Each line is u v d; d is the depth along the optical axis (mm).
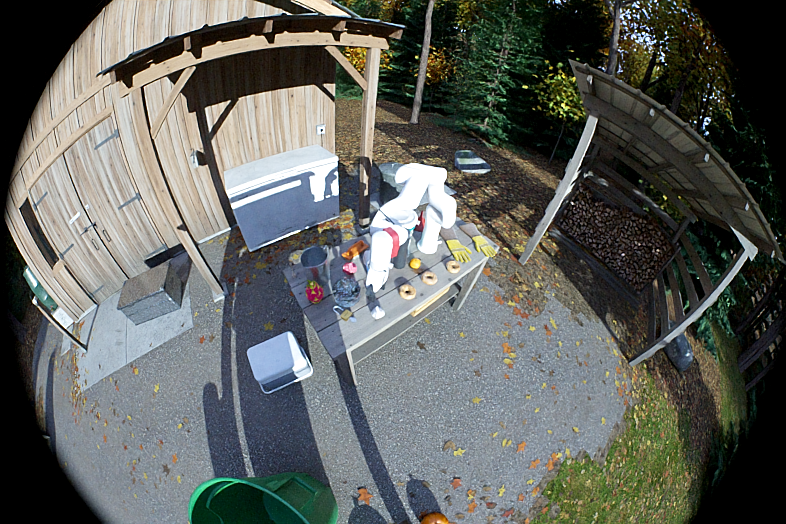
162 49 601
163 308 1486
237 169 1969
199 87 1214
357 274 1217
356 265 1261
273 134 2167
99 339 955
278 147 2320
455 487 997
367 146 1971
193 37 485
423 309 1736
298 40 949
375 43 1266
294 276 1139
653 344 1332
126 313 1173
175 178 1608
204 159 1759
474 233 1555
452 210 1101
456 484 1015
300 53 1656
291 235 2548
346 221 2822
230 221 2455
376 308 1006
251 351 1240
